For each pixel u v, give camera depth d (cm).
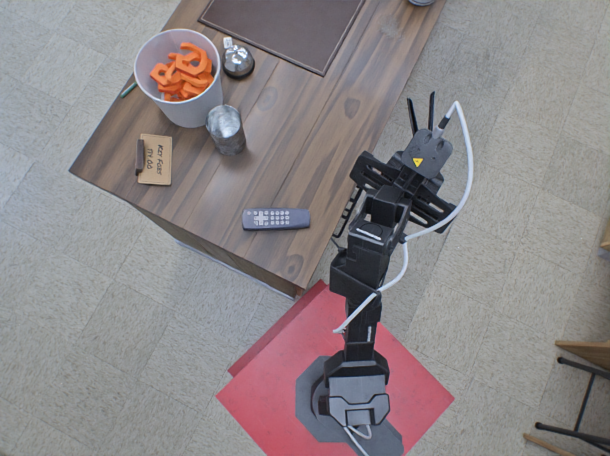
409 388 110.6
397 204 52.5
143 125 104.8
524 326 185.7
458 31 219.3
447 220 47.9
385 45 111.2
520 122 208.1
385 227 51.6
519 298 188.5
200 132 104.6
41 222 192.5
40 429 172.8
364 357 65.7
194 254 190.4
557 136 206.8
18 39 213.9
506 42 218.4
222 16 111.7
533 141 205.9
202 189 101.3
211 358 180.4
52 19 216.8
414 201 58.3
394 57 110.4
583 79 214.3
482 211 197.4
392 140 204.7
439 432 175.3
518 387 179.9
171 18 111.9
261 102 106.8
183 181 101.7
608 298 189.1
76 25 216.2
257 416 108.4
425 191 56.6
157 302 185.3
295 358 111.8
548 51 217.6
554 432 176.0
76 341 181.0
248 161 103.1
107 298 185.3
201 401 176.4
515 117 208.7
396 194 53.2
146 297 185.7
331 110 106.6
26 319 182.7
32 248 189.7
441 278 189.9
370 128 105.7
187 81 94.6
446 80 212.7
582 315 187.2
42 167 198.5
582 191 200.5
